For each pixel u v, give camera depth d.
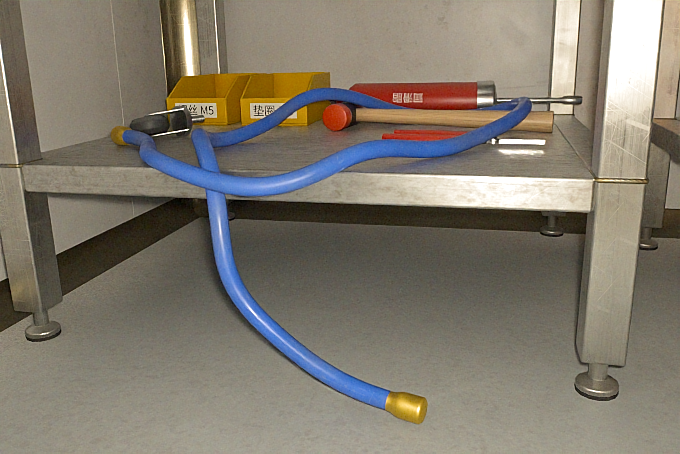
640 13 0.461
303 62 1.112
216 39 1.073
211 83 1.075
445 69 1.057
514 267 0.888
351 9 1.068
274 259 0.947
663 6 0.456
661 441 0.489
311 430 0.517
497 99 0.912
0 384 0.599
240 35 1.127
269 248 1.000
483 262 0.911
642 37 0.464
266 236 1.065
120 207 1.010
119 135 0.732
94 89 0.929
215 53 1.080
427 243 1.007
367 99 0.854
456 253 0.954
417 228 1.092
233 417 0.538
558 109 0.970
